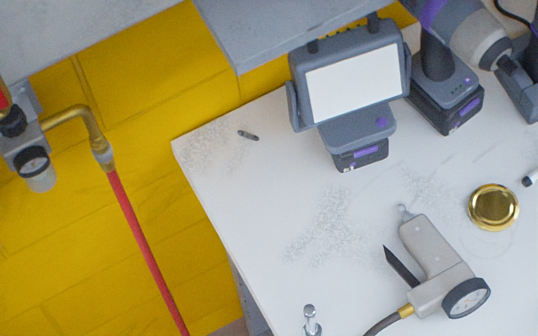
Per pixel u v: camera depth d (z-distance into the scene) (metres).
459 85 1.693
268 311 1.685
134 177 1.816
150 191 1.878
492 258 1.702
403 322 1.676
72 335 2.189
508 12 1.812
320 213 1.728
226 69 1.685
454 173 1.743
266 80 1.765
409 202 1.730
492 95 1.781
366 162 1.731
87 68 1.516
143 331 2.338
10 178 1.643
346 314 1.681
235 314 2.503
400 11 1.782
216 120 1.776
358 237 1.716
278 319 1.681
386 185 1.739
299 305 1.687
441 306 1.649
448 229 1.717
